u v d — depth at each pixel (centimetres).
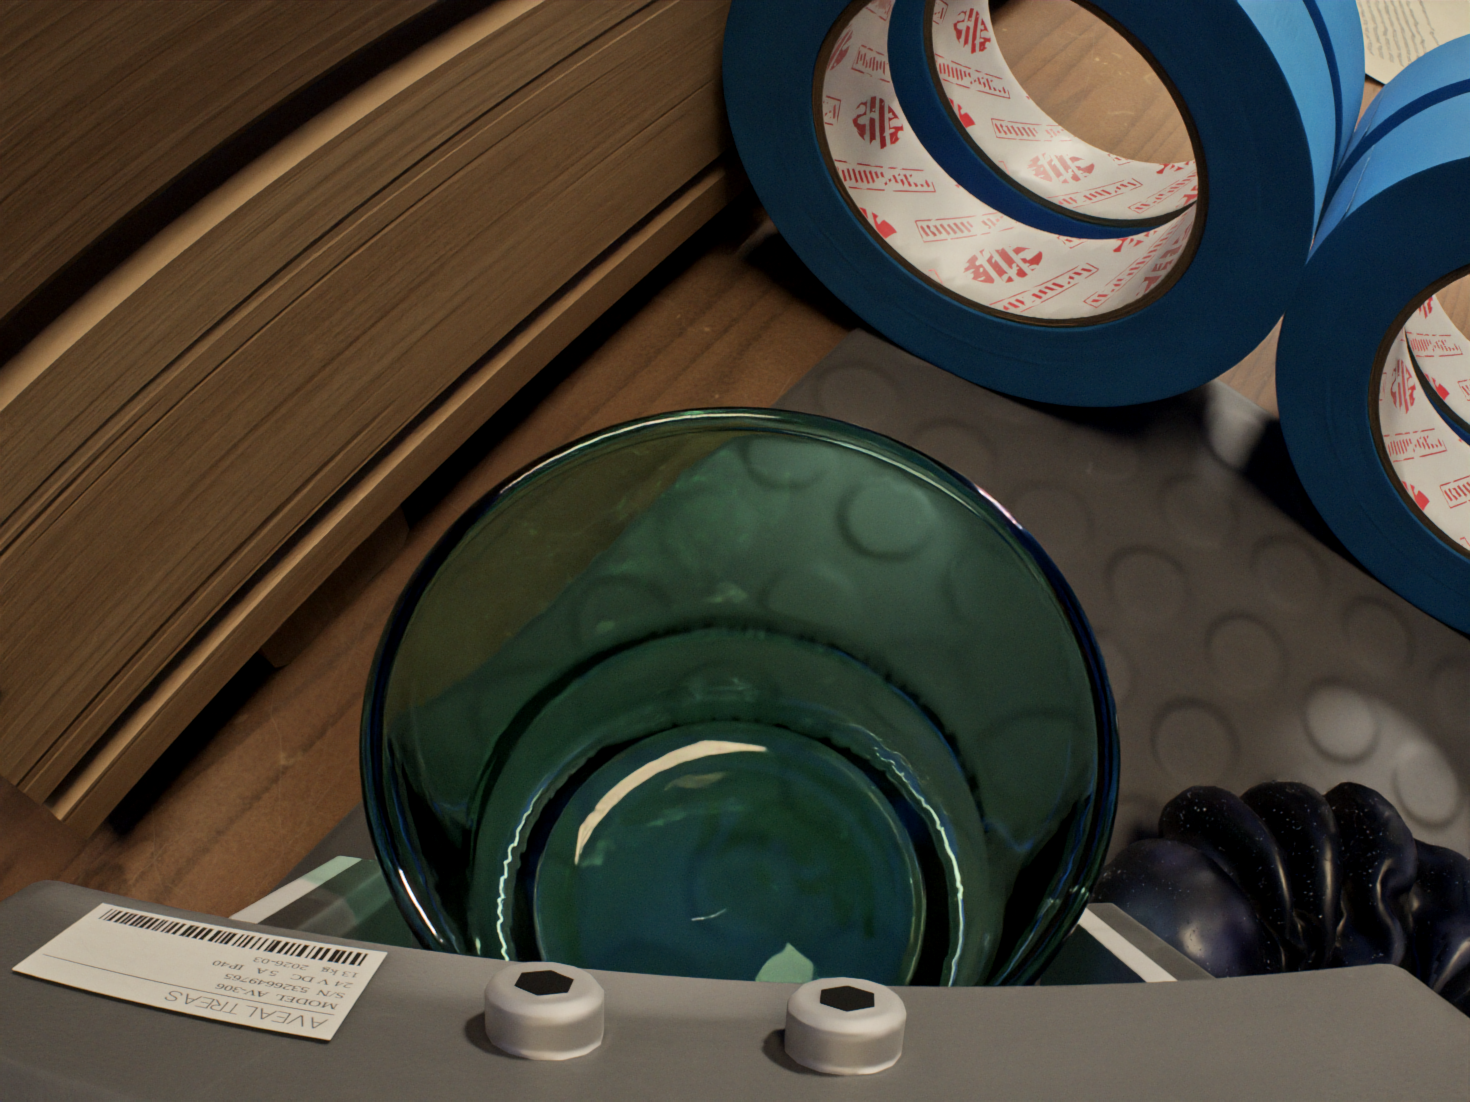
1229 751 20.2
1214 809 16.5
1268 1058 5.0
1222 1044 5.2
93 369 12.5
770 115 21.9
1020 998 5.9
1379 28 37.6
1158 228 22.5
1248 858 15.8
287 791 19.2
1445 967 14.3
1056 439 24.0
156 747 17.3
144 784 19.0
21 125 9.6
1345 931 15.6
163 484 14.7
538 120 17.9
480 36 15.6
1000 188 26.3
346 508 19.2
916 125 26.4
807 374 24.7
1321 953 15.2
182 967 5.1
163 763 19.3
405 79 14.8
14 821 18.3
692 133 22.4
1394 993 5.6
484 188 17.7
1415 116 17.4
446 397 20.4
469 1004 5.4
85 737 15.4
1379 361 18.9
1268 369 26.3
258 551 17.5
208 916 5.9
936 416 24.2
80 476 13.1
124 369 13.0
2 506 12.1
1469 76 17.3
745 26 20.3
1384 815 15.9
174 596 16.0
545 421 24.1
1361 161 18.6
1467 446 21.9
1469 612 21.2
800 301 26.5
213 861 18.4
